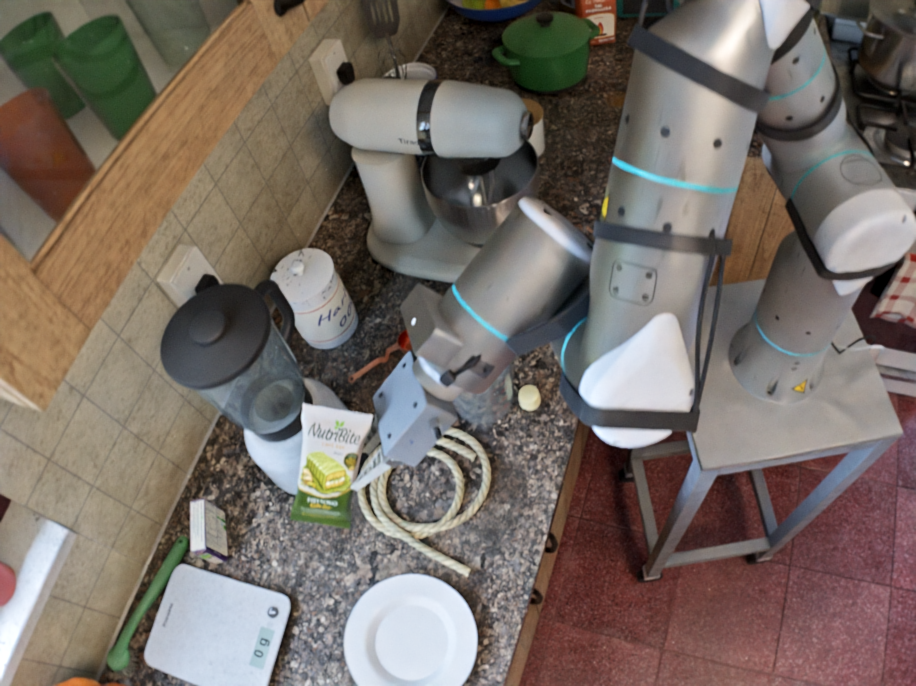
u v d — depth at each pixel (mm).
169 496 1033
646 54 439
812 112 578
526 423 1016
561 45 1317
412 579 899
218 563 980
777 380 927
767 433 931
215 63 506
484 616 873
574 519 1810
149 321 923
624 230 490
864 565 1572
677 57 419
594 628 1642
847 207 627
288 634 903
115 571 927
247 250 1121
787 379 916
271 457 915
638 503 1621
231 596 930
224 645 891
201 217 987
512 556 911
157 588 949
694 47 411
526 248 593
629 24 1537
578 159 1301
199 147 515
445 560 913
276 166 1149
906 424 1747
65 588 828
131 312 884
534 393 1006
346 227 1314
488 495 966
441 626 870
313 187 1283
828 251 653
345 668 865
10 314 373
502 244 608
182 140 493
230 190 1041
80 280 426
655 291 498
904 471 1677
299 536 983
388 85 977
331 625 901
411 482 999
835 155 654
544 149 1334
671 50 420
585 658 1605
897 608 1492
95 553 881
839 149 655
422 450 685
